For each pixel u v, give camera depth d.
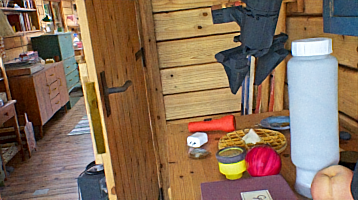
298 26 1.303
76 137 4.078
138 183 1.387
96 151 0.996
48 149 3.784
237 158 0.752
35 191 2.836
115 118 1.111
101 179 2.242
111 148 1.021
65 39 5.615
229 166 0.760
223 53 0.590
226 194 0.669
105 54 1.068
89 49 0.929
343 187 0.579
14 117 3.409
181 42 1.861
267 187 0.677
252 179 0.715
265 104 1.540
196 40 1.864
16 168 3.364
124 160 1.177
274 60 0.660
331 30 0.854
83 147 3.721
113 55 1.179
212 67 1.900
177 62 1.882
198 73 1.902
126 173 1.187
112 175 1.008
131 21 1.644
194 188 0.761
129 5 1.635
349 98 0.998
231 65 0.598
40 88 4.185
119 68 1.255
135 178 1.336
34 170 3.263
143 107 1.735
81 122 4.657
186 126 1.180
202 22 1.845
